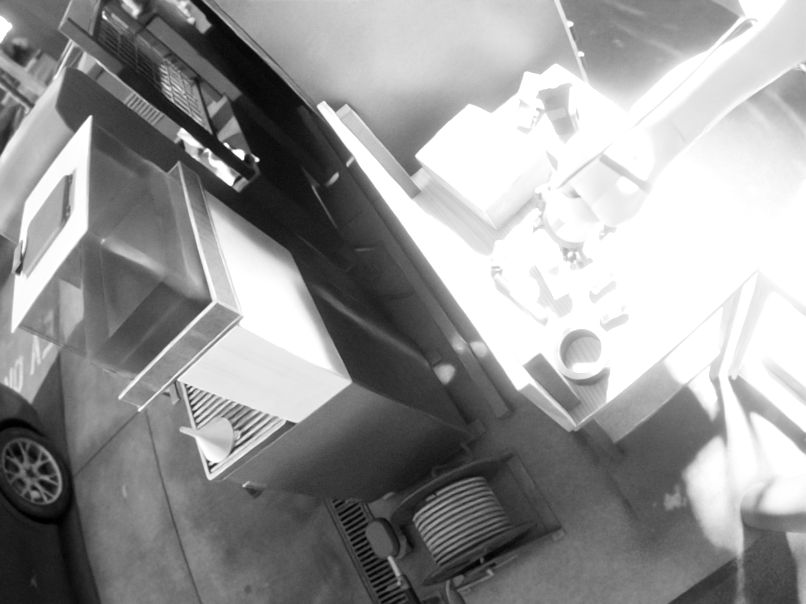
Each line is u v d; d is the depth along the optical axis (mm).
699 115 441
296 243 1860
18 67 3591
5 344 4488
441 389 1844
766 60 385
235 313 867
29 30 4057
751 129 1732
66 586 2381
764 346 1340
